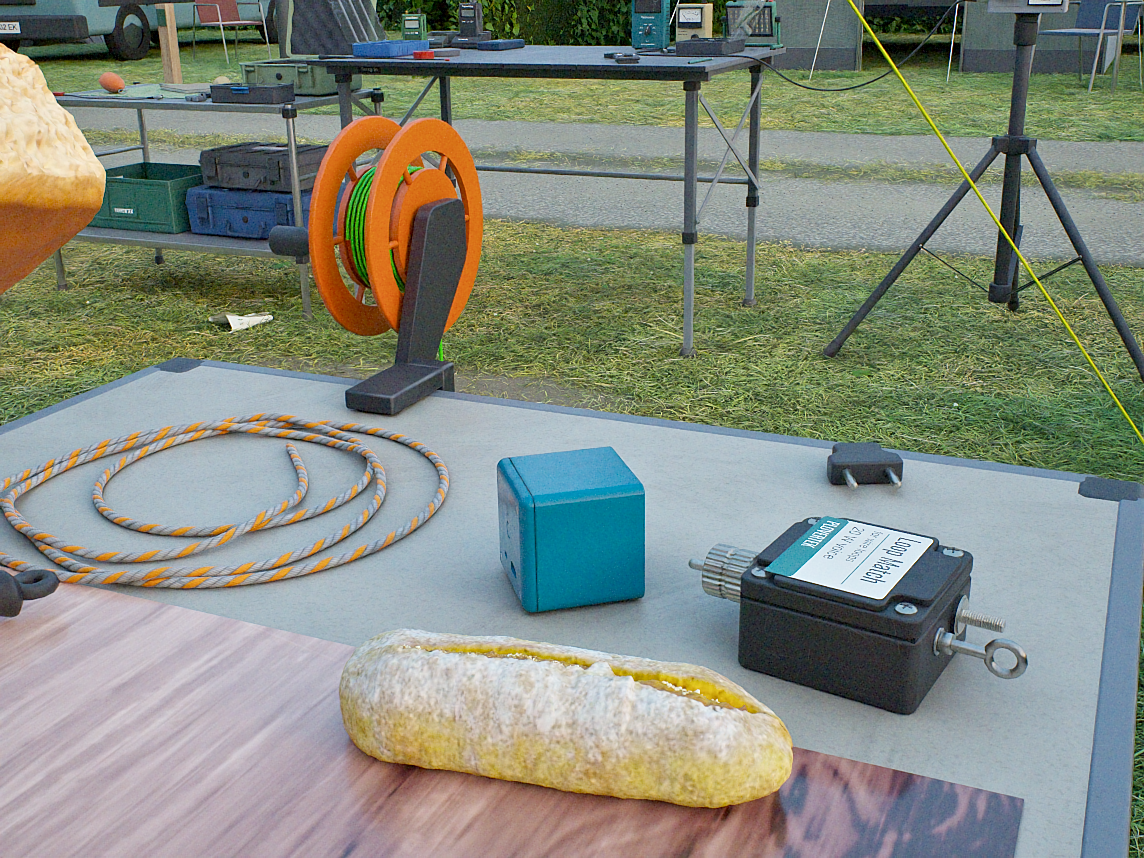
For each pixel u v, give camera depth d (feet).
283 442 2.043
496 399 2.224
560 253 14.512
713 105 28.900
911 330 11.243
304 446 2.024
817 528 1.422
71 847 1.098
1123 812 1.120
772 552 1.369
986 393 9.573
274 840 1.102
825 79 34.982
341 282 2.355
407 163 2.292
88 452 2.000
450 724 1.155
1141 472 7.940
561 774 1.134
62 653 1.413
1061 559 1.599
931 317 11.518
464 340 11.147
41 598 1.538
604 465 1.520
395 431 2.083
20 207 0.744
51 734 1.262
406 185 2.313
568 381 10.018
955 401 9.411
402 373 2.251
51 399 9.803
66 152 0.775
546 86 34.902
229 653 1.407
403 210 2.299
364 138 2.366
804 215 16.385
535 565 1.453
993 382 9.820
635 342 10.755
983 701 1.296
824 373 10.105
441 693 1.158
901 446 8.473
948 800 1.139
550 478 1.484
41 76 0.805
